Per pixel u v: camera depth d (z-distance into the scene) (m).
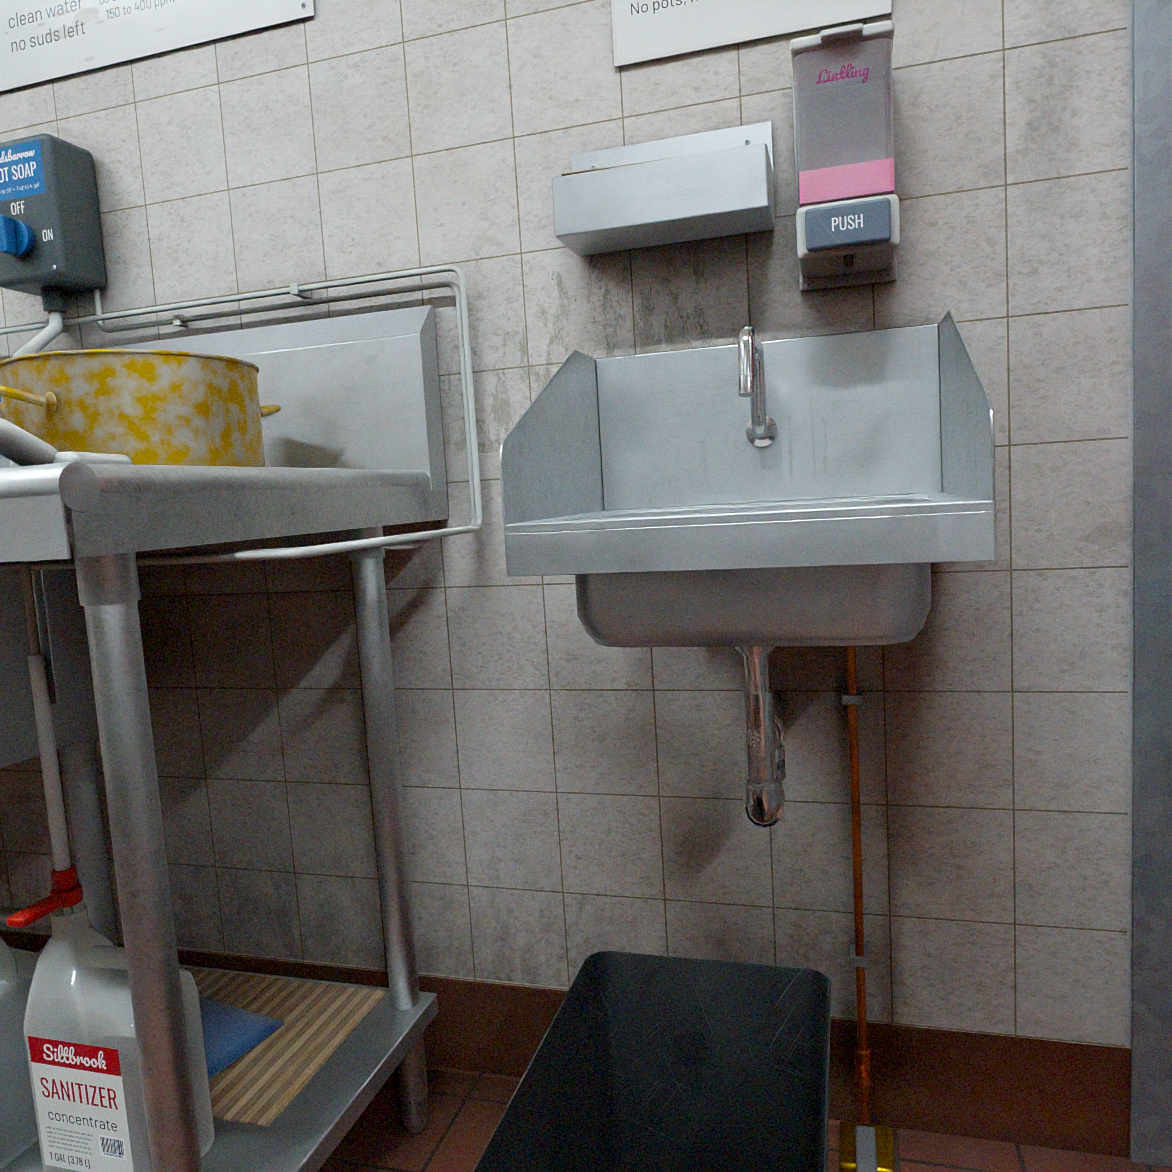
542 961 1.309
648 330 1.160
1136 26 0.969
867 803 1.152
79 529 0.650
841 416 1.079
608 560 0.807
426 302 1.242
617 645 0.869
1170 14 0.959
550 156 1.170
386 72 1.219
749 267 1.117
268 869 1.426
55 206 1.286
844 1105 1.203
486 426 1.238
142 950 0.766
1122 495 1.031
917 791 1.133
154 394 0.956
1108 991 1.097
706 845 1.219
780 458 1.104
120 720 0.747
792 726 1.168
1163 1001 1.074
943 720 1.115
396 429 1.216
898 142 1.054
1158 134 0.975
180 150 1.322
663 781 1.226
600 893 1.271
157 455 0.961
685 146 1.115
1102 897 1.087
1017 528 1.066
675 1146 0.955
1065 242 1.018
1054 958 1.110
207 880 1.463
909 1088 1.180
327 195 1.265
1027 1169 1.105
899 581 0.780
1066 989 1.111
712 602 0.823
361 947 1.394
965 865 1.127
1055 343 1.033
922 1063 1.171
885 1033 1.180
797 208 1.083
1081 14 0.988
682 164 1.024
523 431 0.884
